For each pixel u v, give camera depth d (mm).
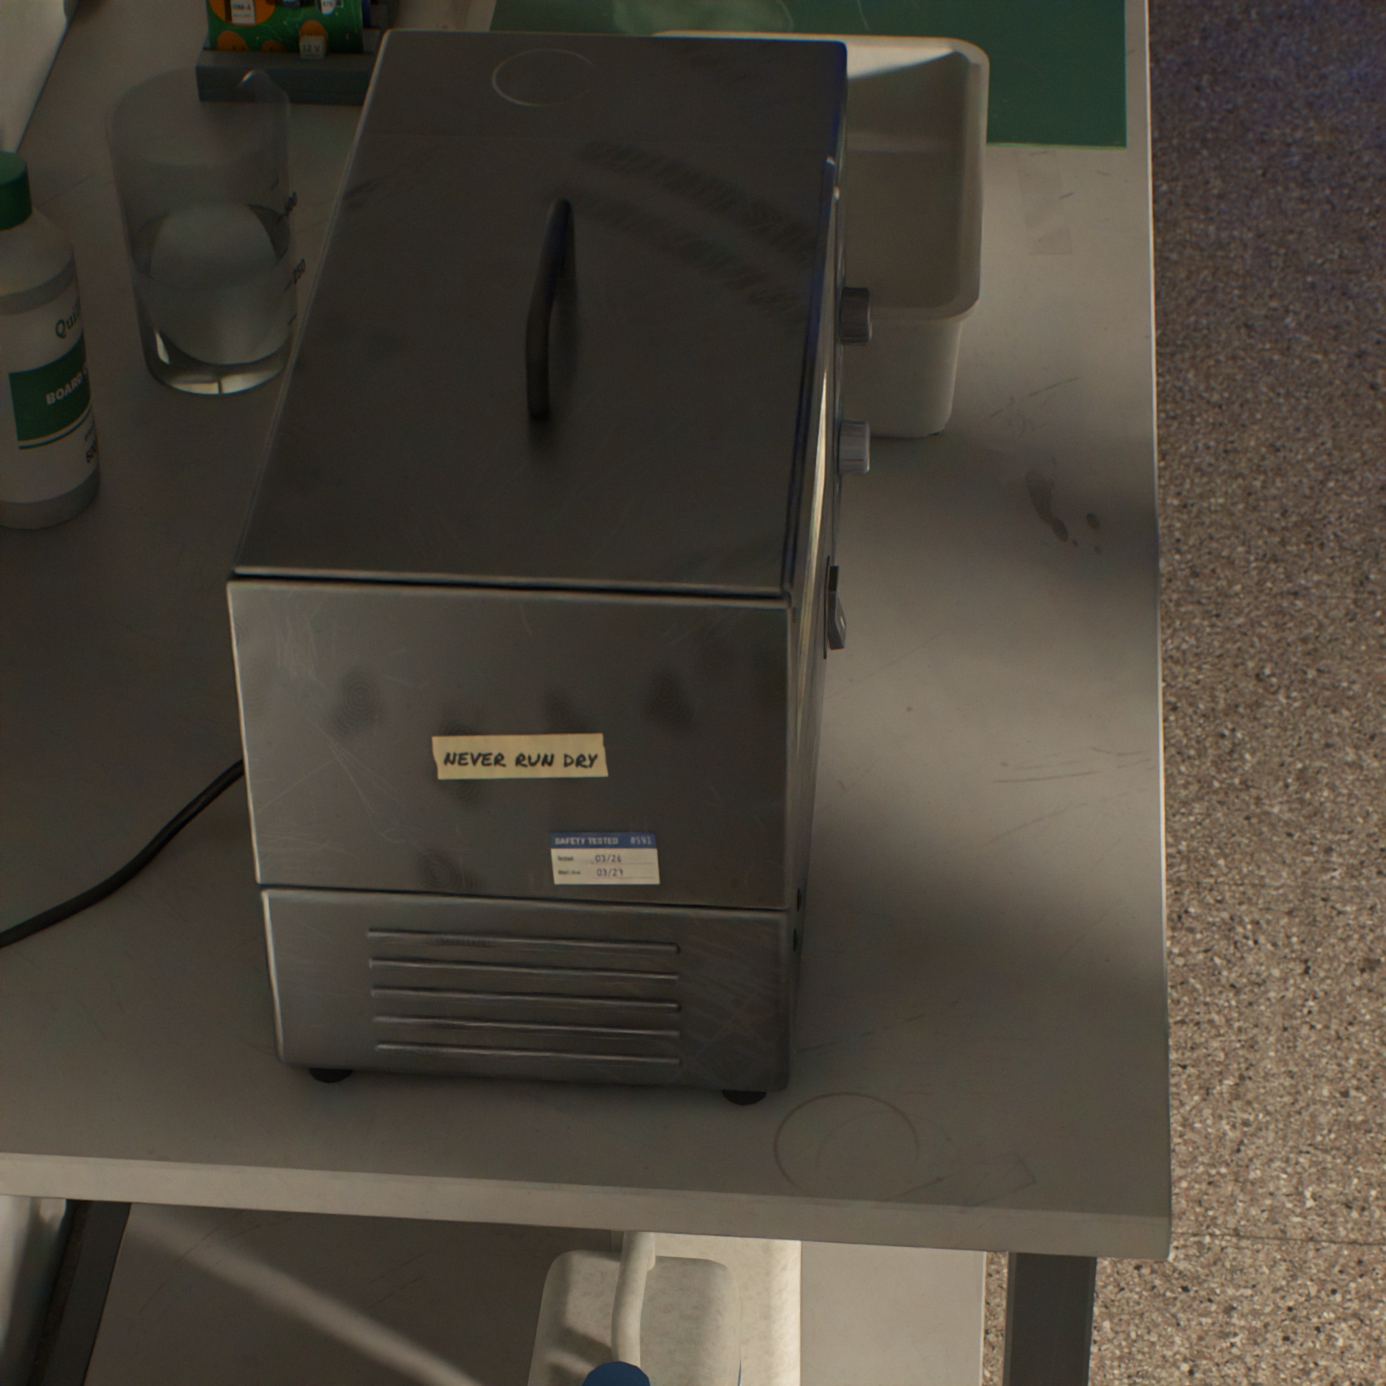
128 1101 1615
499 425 1521
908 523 1910
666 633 1448
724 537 1460
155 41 2300
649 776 1490
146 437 1985
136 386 2020
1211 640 3404
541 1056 1581
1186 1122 2953
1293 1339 2783
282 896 1547
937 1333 2596
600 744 1482
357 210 1646
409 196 1654
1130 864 1712
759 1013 1558
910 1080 1612
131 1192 1598
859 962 1668
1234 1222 2872
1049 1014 1641
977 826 1734
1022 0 2305
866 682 1815
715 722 1471
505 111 1714
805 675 1577
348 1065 1598
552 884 1528
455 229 1632
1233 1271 2835
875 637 1841
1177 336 3771
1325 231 3910
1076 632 1840
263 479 1497
